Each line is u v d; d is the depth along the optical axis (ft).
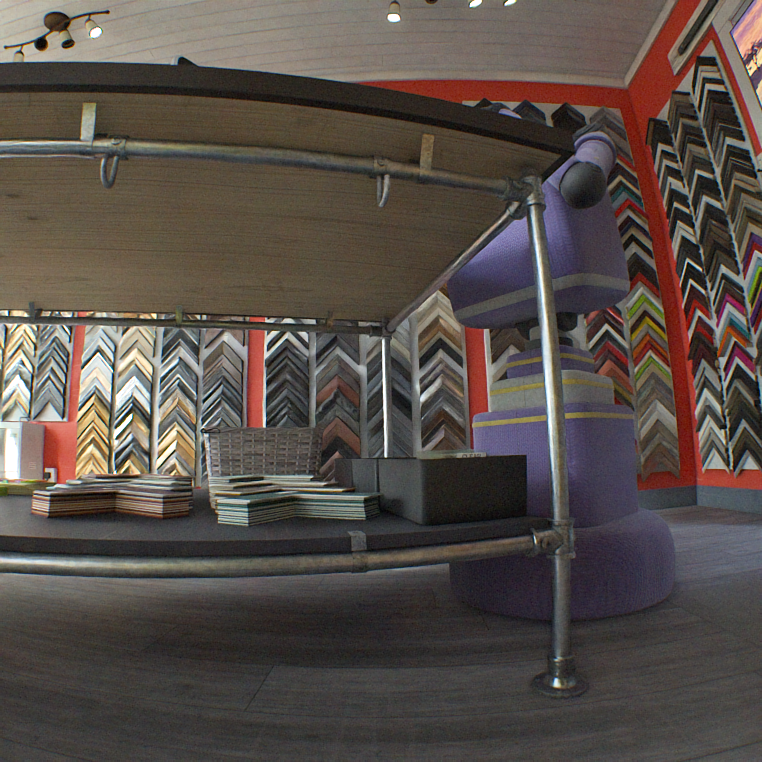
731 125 5.659
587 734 1.517
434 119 2.014
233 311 4.805
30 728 1.401
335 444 7.513
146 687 1.910
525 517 2.142
